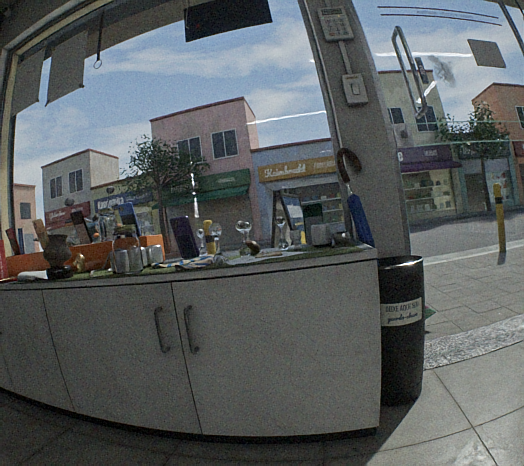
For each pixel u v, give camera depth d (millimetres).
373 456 655
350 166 1099
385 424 790
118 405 857
